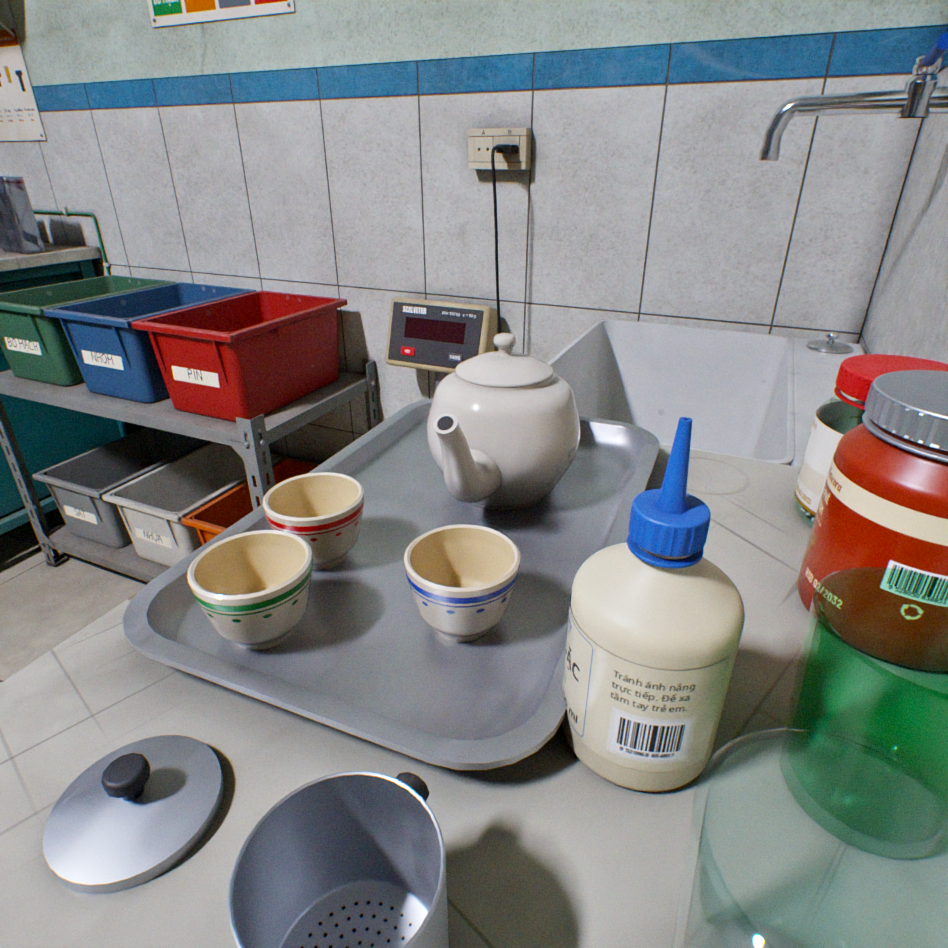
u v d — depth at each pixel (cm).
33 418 180.8
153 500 172.9
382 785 19.3
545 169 122.0
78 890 21.5
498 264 134.1
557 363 97.8
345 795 19.7
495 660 31.1
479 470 38.9
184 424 131.0
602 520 43.2
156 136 157.9
